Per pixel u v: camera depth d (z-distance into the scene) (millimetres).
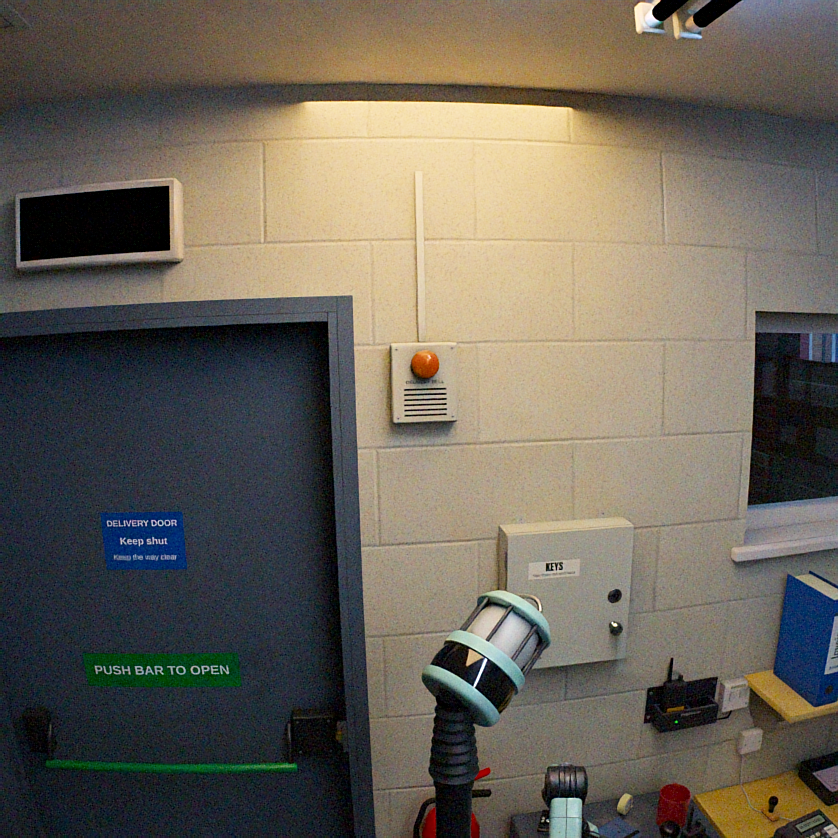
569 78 1351
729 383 1575
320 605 1694
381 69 1304
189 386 1585
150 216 1315
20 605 1611
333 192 1417
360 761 1603
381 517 1527
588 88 1410
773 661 1707
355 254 1441
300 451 1635
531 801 1683
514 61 1261
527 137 1443
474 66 1292
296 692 1721
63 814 1706
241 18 1019
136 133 1352
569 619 1532
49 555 1602
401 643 1575
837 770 1721
